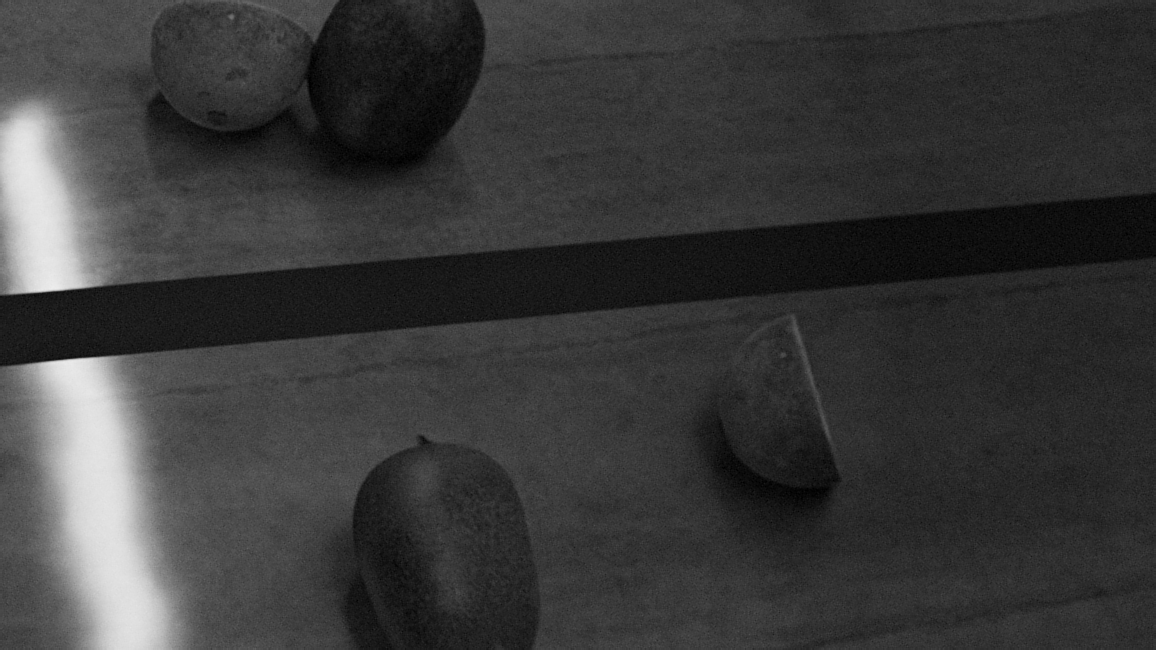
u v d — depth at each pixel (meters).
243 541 0.900
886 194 1.000
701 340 0.957
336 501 0.911
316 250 0.972
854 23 1.050
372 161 0.997
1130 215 1.000
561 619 0.888
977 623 0.893
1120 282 0.981
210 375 0.938
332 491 0.913
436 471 0.860
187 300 0.956
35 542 0.896
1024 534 0.915
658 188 0.996
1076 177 1.010
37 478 0.911
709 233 0.985
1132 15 1.062
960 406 0.945
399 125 0.966
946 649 0.887
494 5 1.045
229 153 0.996
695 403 0.941
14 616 0.880
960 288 0.976
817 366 0.952
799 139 1.014
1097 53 1.049
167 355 0.942
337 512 0.908
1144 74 1.043
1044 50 1.048
